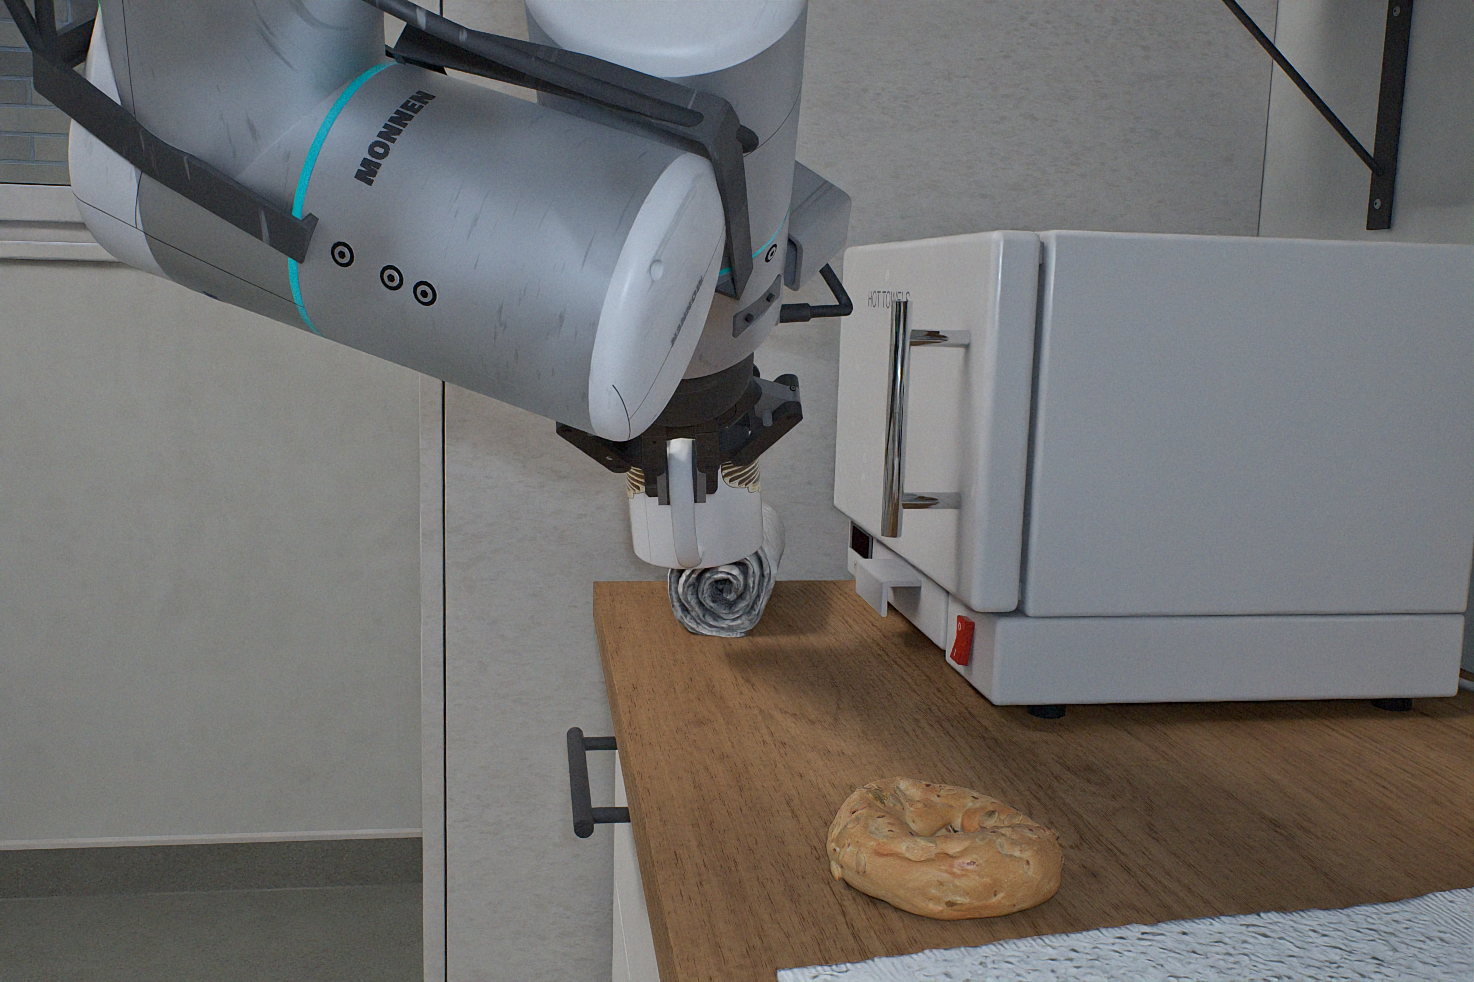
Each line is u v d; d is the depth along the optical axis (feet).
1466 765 2.284
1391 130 3.127
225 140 1.369
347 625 8.020
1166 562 2.405
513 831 3.691
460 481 3.522
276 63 1.326
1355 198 3.295
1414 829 1.998
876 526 3.036
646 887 1.880
